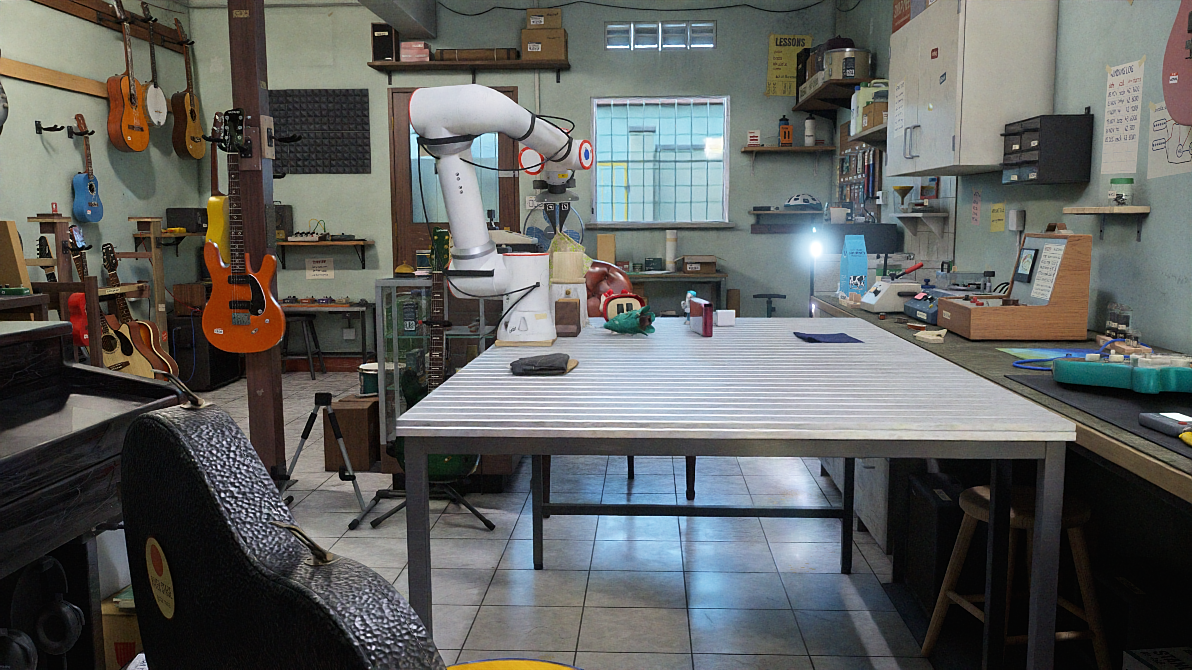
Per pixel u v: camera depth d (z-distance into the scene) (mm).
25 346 1843
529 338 2435
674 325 2903
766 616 2844
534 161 2673
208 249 3935
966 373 1988
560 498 4054
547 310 2479
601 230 7234
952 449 1524
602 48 7066
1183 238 2434
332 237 7049
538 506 3202
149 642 977
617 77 7087
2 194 5102
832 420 1535
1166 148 2512
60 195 5605
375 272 7354
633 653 2606
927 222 4388
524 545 3472
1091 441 1571
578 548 3439
